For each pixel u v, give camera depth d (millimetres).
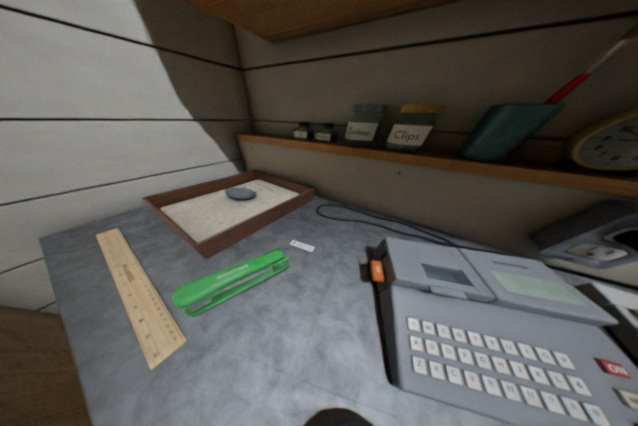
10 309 287
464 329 145
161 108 324
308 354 151
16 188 241
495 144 213
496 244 285
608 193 187
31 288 301
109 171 309
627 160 178
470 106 247
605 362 125
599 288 197
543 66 196
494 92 227
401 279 166
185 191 381
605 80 182
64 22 213
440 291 155
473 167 231
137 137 317
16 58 199
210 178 481
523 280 169
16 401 199
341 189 391
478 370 127
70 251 250
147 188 369
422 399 129
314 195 455
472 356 132
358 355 152
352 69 293
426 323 147
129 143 312
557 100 186
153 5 259
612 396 116
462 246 273
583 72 170
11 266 271
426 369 128
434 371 126
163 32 280
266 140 412
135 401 124
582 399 115
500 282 166
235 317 177
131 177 339
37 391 220
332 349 155
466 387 121
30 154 237
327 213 373
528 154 246
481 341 138
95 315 174
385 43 251
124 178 331
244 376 137
